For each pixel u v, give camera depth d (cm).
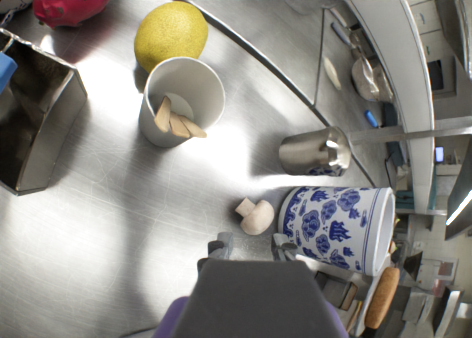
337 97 43.4
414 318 164.4
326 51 43.3
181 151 19.5
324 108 38.1
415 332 167.2
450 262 192.6
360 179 50.3
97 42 13.3
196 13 13.3
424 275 229.2
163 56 13.1
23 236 8.3
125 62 15.6
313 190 25.9
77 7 8.2
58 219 11.2
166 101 15.2
